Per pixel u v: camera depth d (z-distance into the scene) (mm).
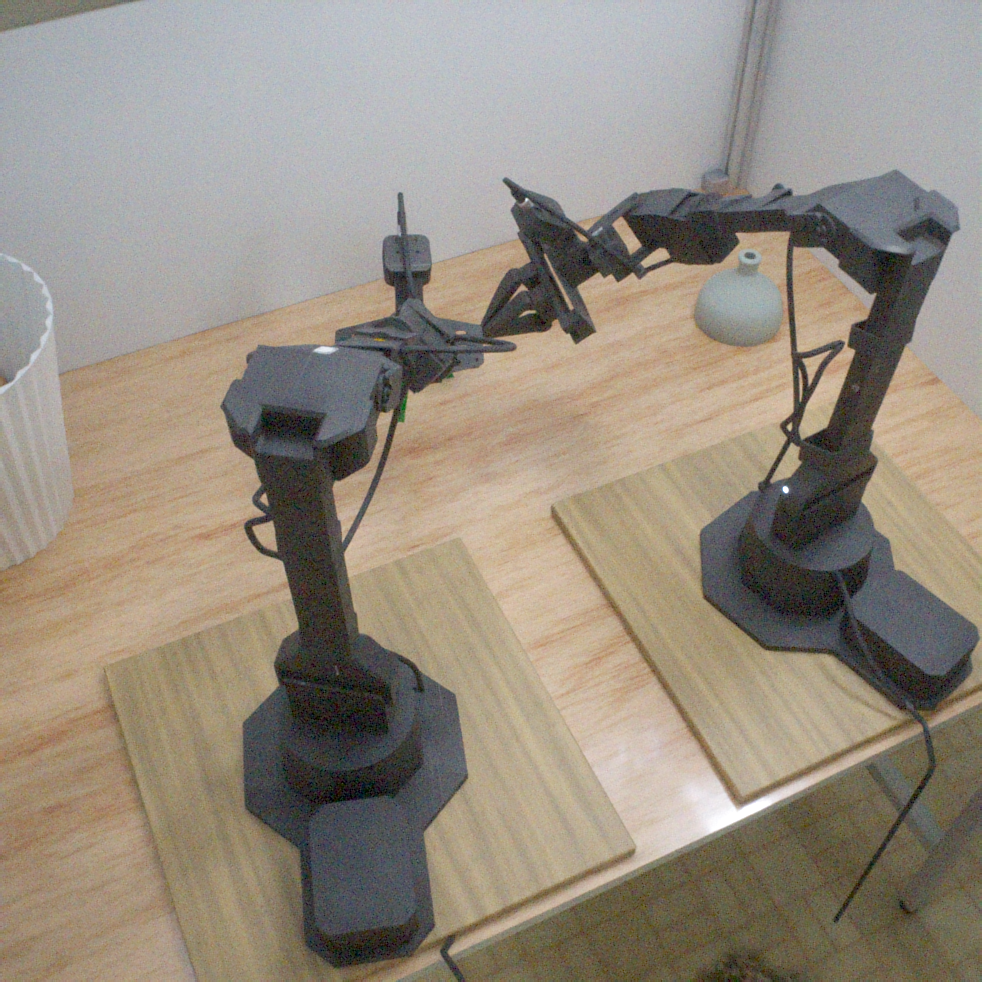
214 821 1034
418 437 1358
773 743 1085
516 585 1220
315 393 754
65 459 1227
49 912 993
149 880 1012
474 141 1450
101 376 1424
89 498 1297
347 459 760
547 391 1407
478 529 1269
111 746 1097
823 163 1493
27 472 1149
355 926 919
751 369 1434
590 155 1549
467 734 1091
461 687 1124
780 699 1115
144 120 1239
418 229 1512
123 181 1280
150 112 1236
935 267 893
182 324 1456
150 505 1290
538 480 1315
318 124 1337
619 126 1534
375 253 1510
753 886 1900
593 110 1496
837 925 1856
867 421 1030
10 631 1181
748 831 1962
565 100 1465
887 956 1823
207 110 1263
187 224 1356
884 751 1101
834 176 1481
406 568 1216
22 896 1002
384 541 1258
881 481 1296
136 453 1341
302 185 1387
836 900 1883
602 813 1040
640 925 1858
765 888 1897
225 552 1248
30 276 1150
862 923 1858
